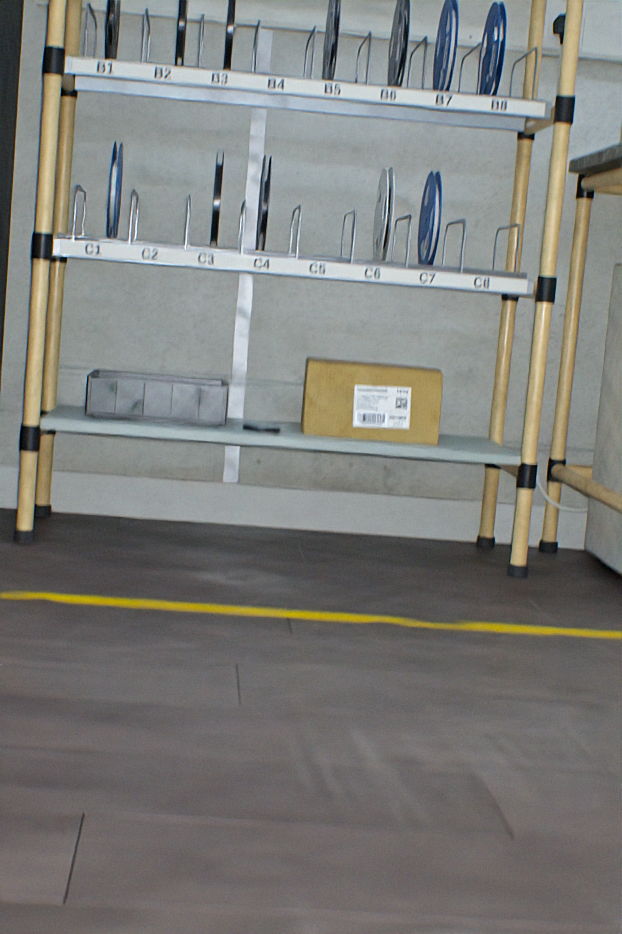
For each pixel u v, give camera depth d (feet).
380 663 6.263
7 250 9.153
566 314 9.404
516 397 9.685
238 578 7.842
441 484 9.721
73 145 9.300
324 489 9.672
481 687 6.007
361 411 8.639
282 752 4.939
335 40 8.498
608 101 9.494
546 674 6.316
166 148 9.341
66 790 4.400
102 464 9.554
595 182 8.945
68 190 9.088
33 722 5.037
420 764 4.935
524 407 9.697
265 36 9.297
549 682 6.183
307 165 9.414
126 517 9.539
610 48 9.356
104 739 4.917
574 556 9.494
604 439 9.085
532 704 5.812
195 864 3.921
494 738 5.307
